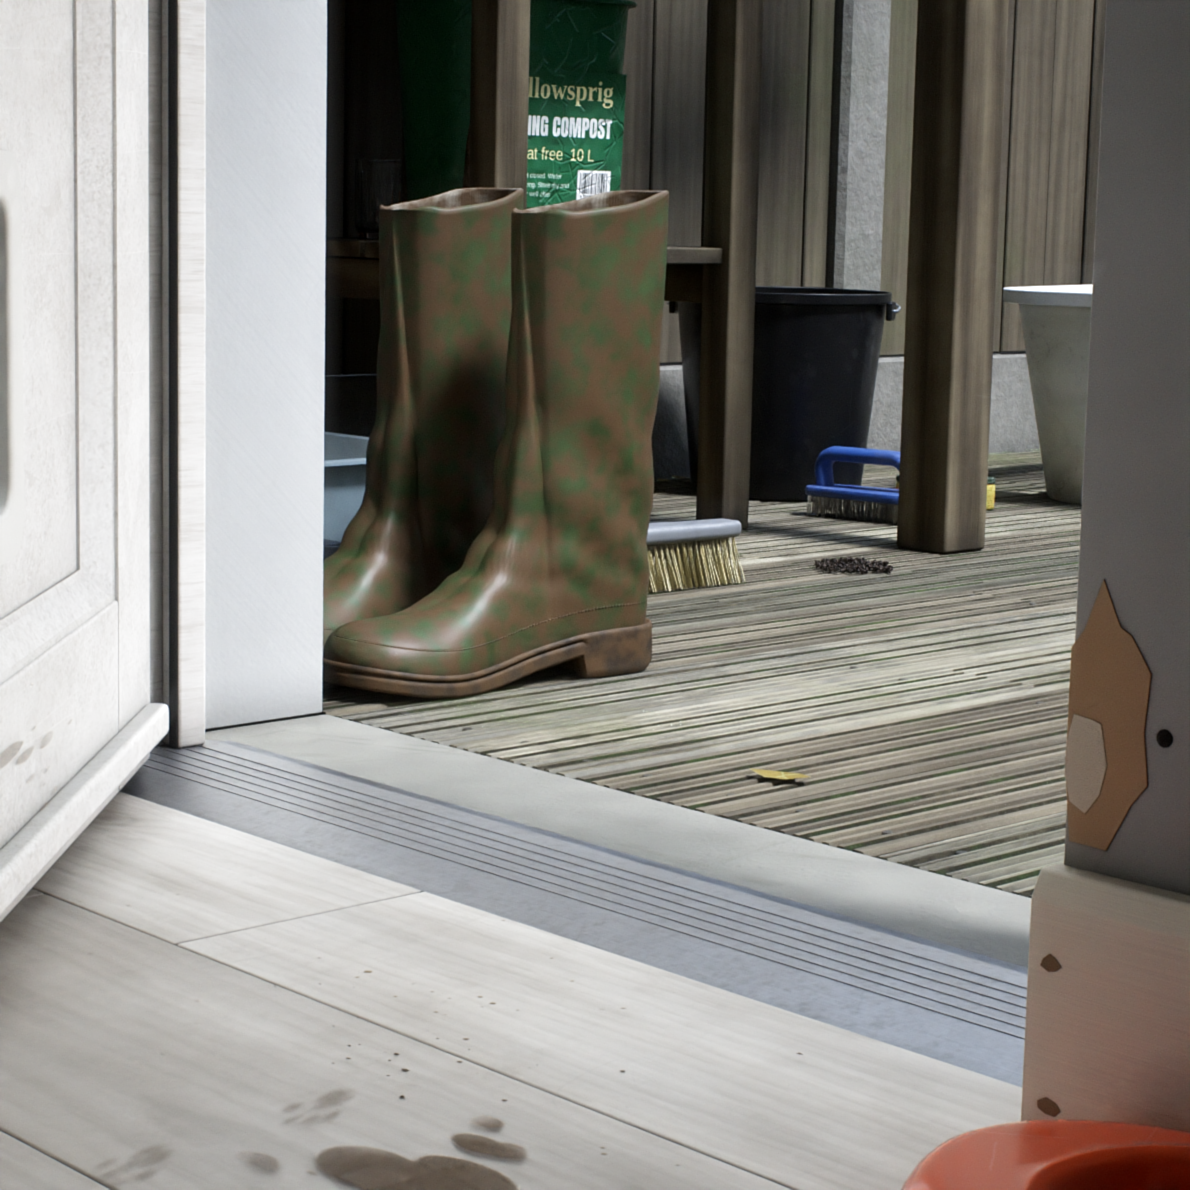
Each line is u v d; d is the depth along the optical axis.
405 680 1.853
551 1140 0.995
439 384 2.031
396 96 3.096
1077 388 3.209
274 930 1.272
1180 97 0.897
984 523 2.784
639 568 1.994
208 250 1.703
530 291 1.928
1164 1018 0.916
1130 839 0.939
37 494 1.367
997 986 1.190
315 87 1.747
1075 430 3.226
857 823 1.527
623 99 2.873
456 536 2.062
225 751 1.657
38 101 1.347
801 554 2.722
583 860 1.402
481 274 2.036
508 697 1.896
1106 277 0.926
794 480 3.201
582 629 1.970
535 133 2.798
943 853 1.459
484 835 1.453
